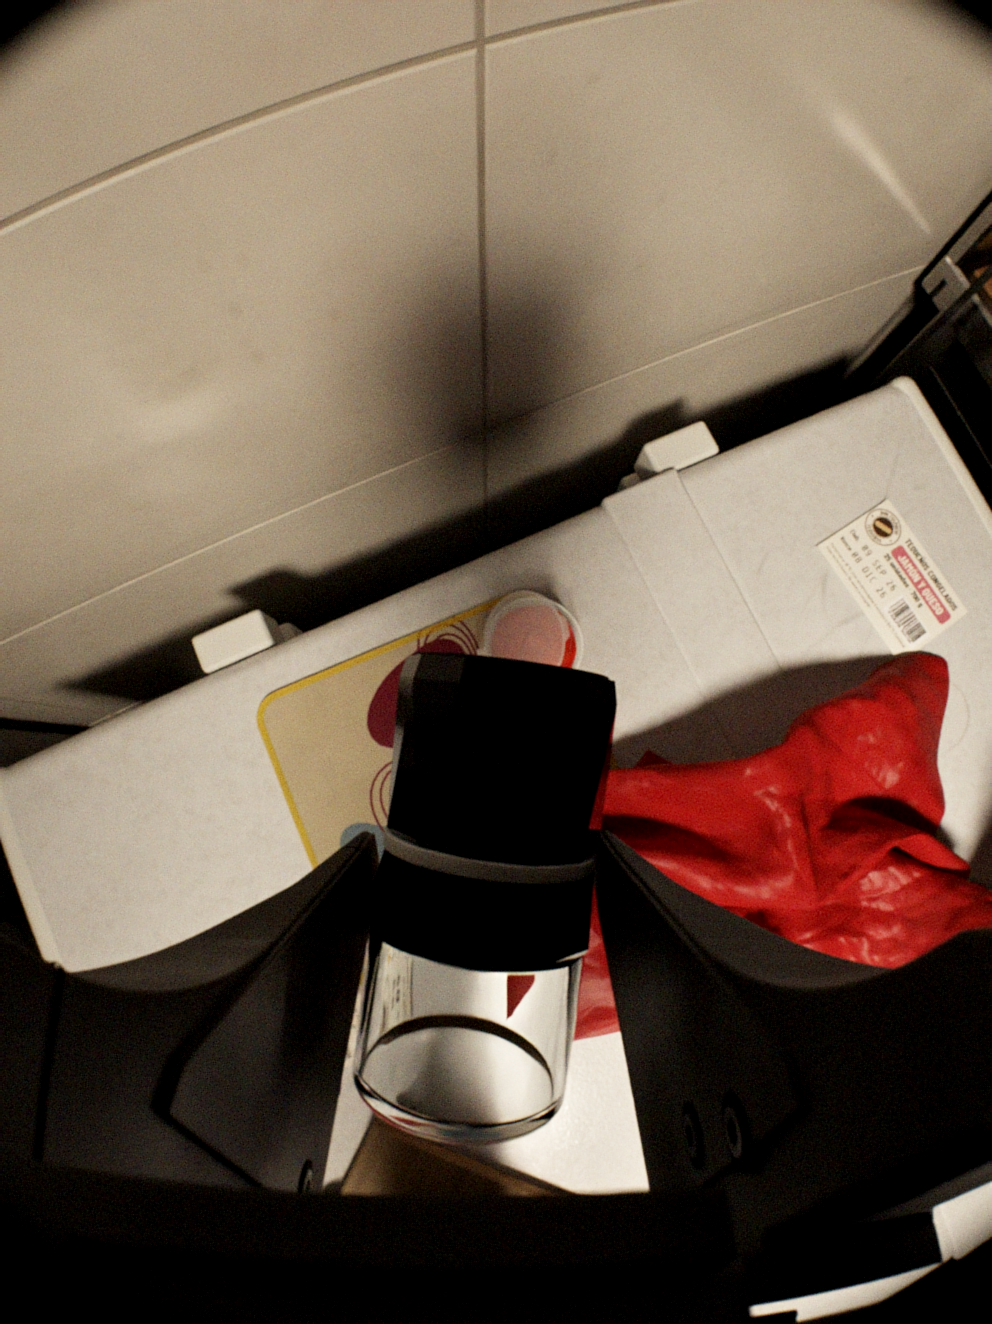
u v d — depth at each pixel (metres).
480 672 0.125
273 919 0.091
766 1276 0.058
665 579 0.466
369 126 0.219
